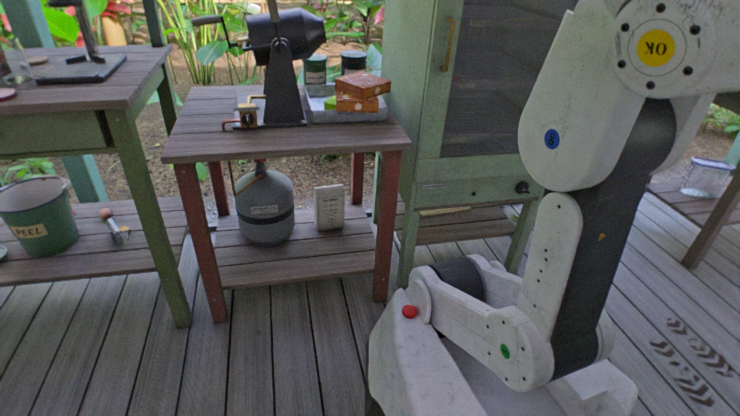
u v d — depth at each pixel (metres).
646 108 0.532
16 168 2.435
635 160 0.544
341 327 1.489
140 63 1.213
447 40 1.103
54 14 2.208
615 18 0.346
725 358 1.424
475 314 0.847
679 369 1.383
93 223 1.516
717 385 1.330
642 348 1.455
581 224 0.601
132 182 1.102
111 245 1.416
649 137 0.533
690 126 0.545
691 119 0.537
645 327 1.539
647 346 1.463
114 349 1.361
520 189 1.454
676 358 1.421
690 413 1.245
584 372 0.935
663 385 1.329
